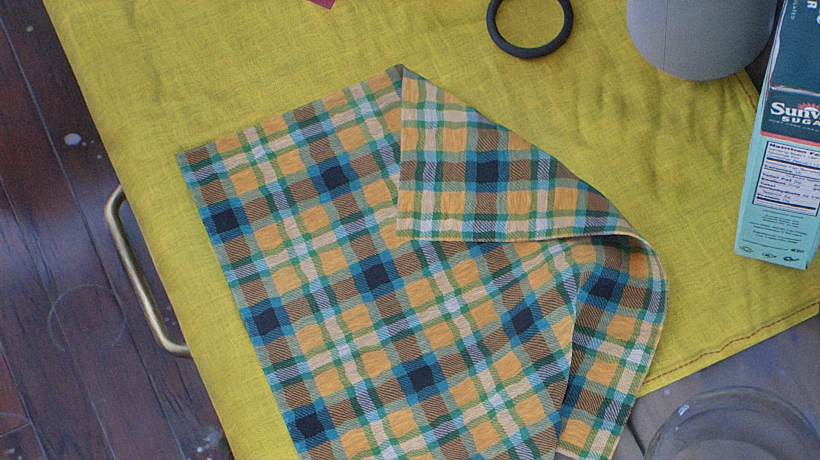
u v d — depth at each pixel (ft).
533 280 2.585
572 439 2.555
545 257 2.602
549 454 2.528
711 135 2.694
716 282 2.624
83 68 2.749
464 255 2.639
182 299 2.633
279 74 2.737
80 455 5.650
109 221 3.053
